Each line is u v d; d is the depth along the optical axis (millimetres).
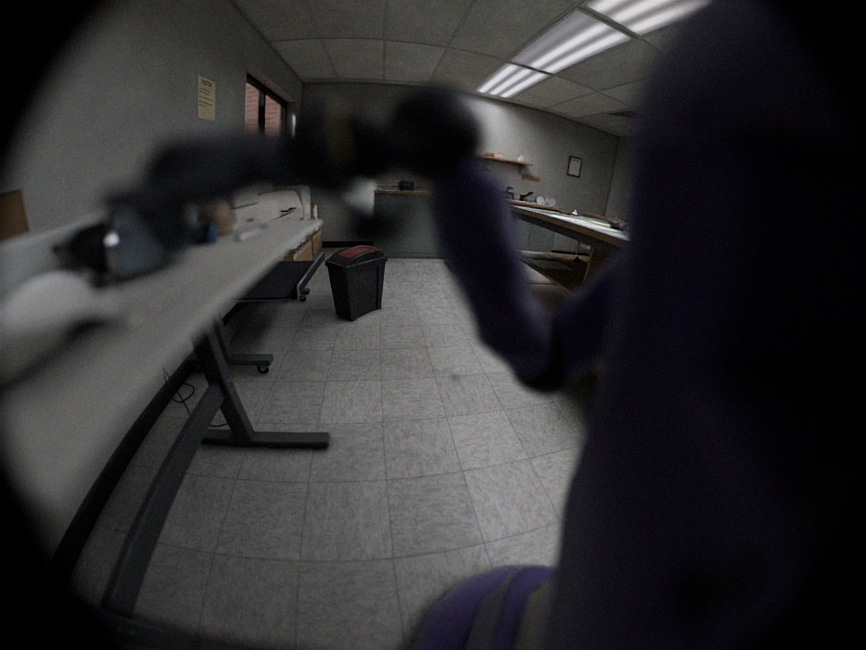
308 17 1379
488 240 187
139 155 754
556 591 157
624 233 149
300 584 556
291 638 410
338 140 131
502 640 259
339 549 684
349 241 118
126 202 89
